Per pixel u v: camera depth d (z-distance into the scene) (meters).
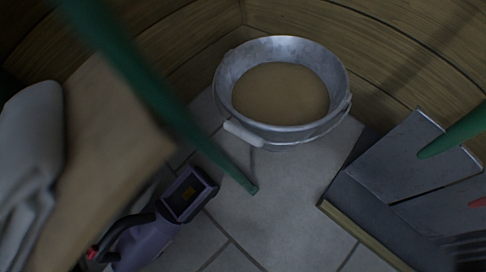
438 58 0.209
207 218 0.441
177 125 0.105
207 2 0.414
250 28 0.573
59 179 0.083
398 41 0.257
